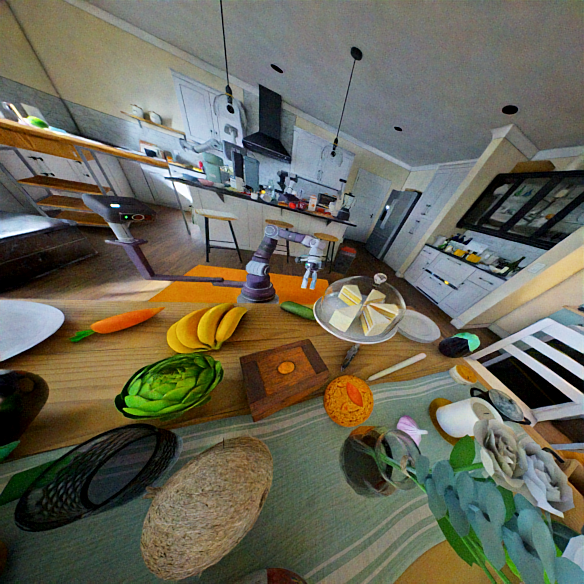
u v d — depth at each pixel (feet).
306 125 10.113
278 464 0.851
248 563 0.616
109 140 8.674
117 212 1.247
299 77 6.672
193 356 0.873
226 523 0.524
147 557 0.475
